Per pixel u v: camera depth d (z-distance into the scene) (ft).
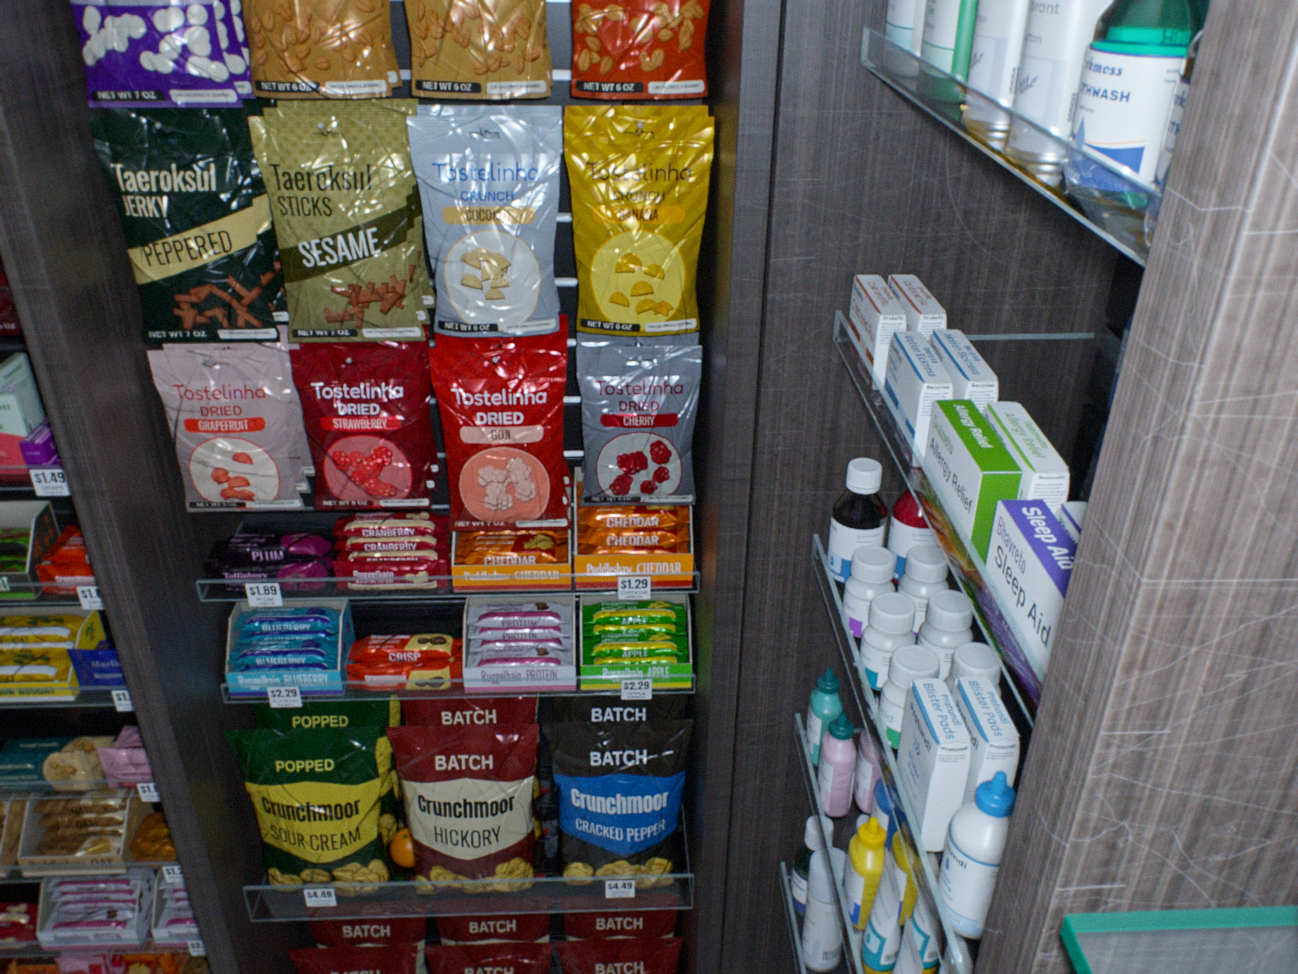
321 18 3.085
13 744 4.749
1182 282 0.886
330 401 3.723
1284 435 0.890
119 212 3.396
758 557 3.524
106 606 3.591
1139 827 1.112
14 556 4.226
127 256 3.552
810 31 2.740
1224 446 0.893
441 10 3.099
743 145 2.937
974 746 2.372
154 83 3.180
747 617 3.642
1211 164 0.842
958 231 3.013
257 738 4.373
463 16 3.101
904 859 3.061
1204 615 0.979
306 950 5.188
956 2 2.154
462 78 3.182
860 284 2.914
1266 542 0.942
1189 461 0.898
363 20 3.119
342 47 3.130
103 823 4.964
